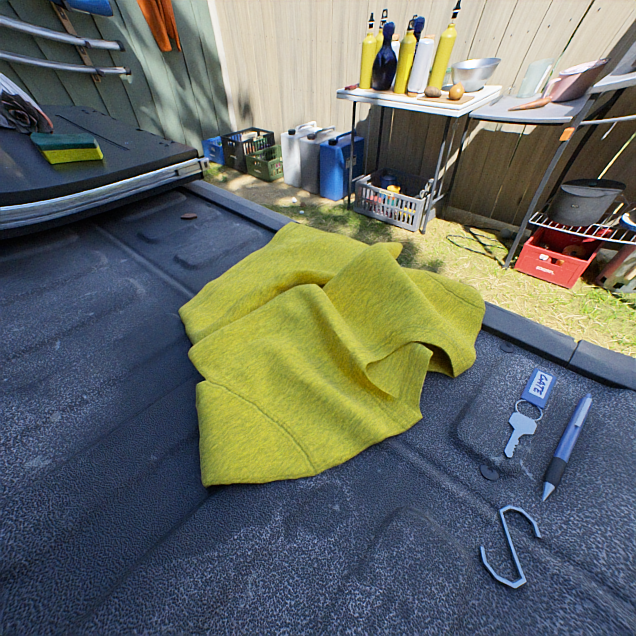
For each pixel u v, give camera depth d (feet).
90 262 1.835
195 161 2.352
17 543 0.906
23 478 1.034
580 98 5.512
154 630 0.769
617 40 5.799
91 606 0.823
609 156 6.194
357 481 0.996
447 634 0.754
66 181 1.930
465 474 1.004
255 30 9.568
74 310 1.549
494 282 6.198
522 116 5.301
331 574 0.836
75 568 0.873
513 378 1.225
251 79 10.471
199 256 1.859
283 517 0.911
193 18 9.910
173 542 0.874
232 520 0.908
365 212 8.236
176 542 0.874
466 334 1.395
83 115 2.931
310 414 1.115
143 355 1.342
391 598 0.786
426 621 0.762
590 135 5.982
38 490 0.984
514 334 1.370
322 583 0.824
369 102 6.550
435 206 7.862
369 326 1.385
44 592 0.855
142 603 0.798
